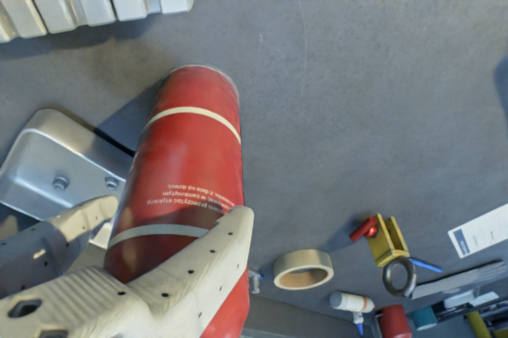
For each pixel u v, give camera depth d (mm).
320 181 306
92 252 346
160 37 187
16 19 132
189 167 129
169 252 99
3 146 242
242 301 107
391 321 655
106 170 220
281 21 185
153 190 119
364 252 438
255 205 329
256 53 201
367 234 351
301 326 578
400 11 181
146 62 199
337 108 240
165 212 110
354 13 183
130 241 104
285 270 403
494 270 551
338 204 339
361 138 266
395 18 185
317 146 270
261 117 242
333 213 352
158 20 179
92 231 105
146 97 220
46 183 267
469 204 366
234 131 173
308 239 393
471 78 222
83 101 217
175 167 128
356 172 300
